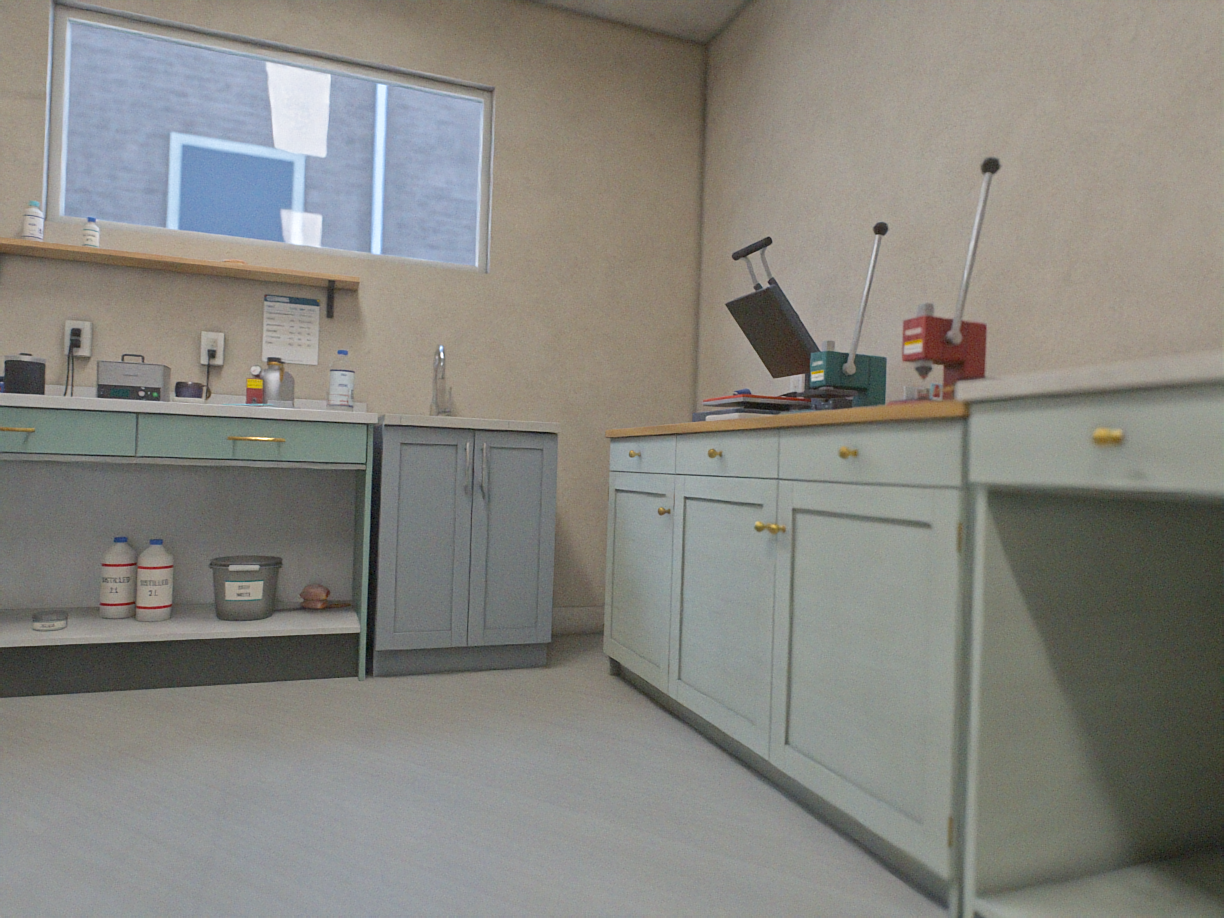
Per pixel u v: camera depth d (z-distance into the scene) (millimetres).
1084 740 1330
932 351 1657
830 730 1647
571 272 3539
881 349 2548
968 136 2238
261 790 1786
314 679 2688
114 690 2481
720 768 2011
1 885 1364
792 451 1797
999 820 1264
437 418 2742
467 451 2755
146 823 1609
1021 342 2047
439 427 2808
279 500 3107
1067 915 1203
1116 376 1018
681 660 2301
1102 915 1206
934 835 1360
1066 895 1261
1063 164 1950
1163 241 1713
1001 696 1264
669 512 2386
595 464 3584
